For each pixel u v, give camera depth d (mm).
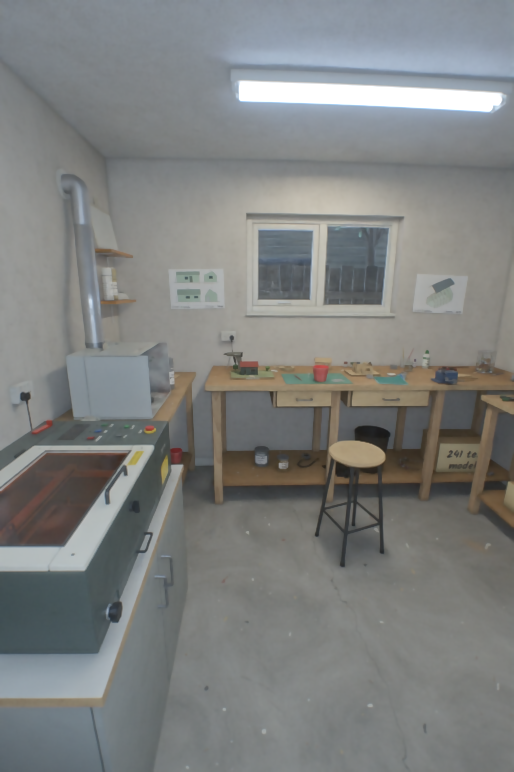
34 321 1660
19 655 740
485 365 2715
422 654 1496
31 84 1569
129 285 2727
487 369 2718
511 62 1382
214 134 2112
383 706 1302
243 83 1495
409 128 1996
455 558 2051
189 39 1291
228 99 1715
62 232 1913
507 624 1630
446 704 1305
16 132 1505
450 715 1269
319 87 1519
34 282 1658
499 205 2671
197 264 2706
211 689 1359
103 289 2303
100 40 1291
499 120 1867
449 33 1235
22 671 707
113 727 743
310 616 1680
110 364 1739
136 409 1805
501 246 2752
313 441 3036
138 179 2537
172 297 2760
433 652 1504
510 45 1283
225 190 2578
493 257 2772
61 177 1863
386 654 1498
